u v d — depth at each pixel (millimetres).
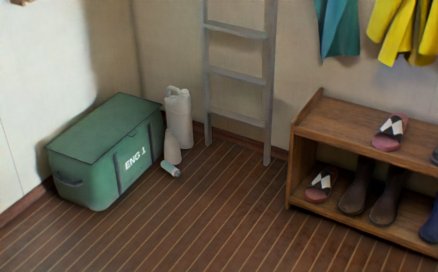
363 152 2097
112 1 2655
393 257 2242
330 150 2607
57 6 2350
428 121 2264
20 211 2496
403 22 1930
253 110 2731
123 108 2660
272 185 2627
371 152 2077
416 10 1941
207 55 2603
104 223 2427
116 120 2570
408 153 2085
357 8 2116
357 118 2294
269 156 2737
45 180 2583
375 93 2323
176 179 2676
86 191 2417
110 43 2729
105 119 2578
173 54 2820
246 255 2257
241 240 2327
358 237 2335
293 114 2611
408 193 2480
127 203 2535
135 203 2534
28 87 2332
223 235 2353
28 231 2397
